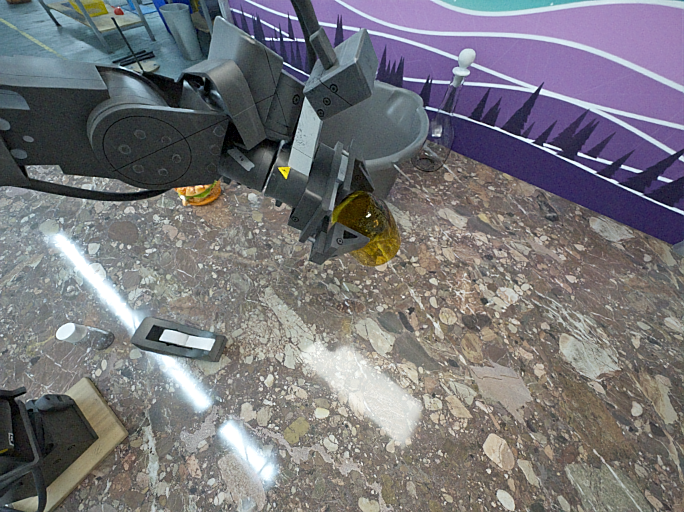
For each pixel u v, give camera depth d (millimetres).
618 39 485
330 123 650
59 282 540
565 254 625
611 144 593
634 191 626
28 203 657
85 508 355
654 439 421
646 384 468
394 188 734
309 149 205
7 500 314
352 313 524
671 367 486
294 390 444
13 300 515
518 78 614
